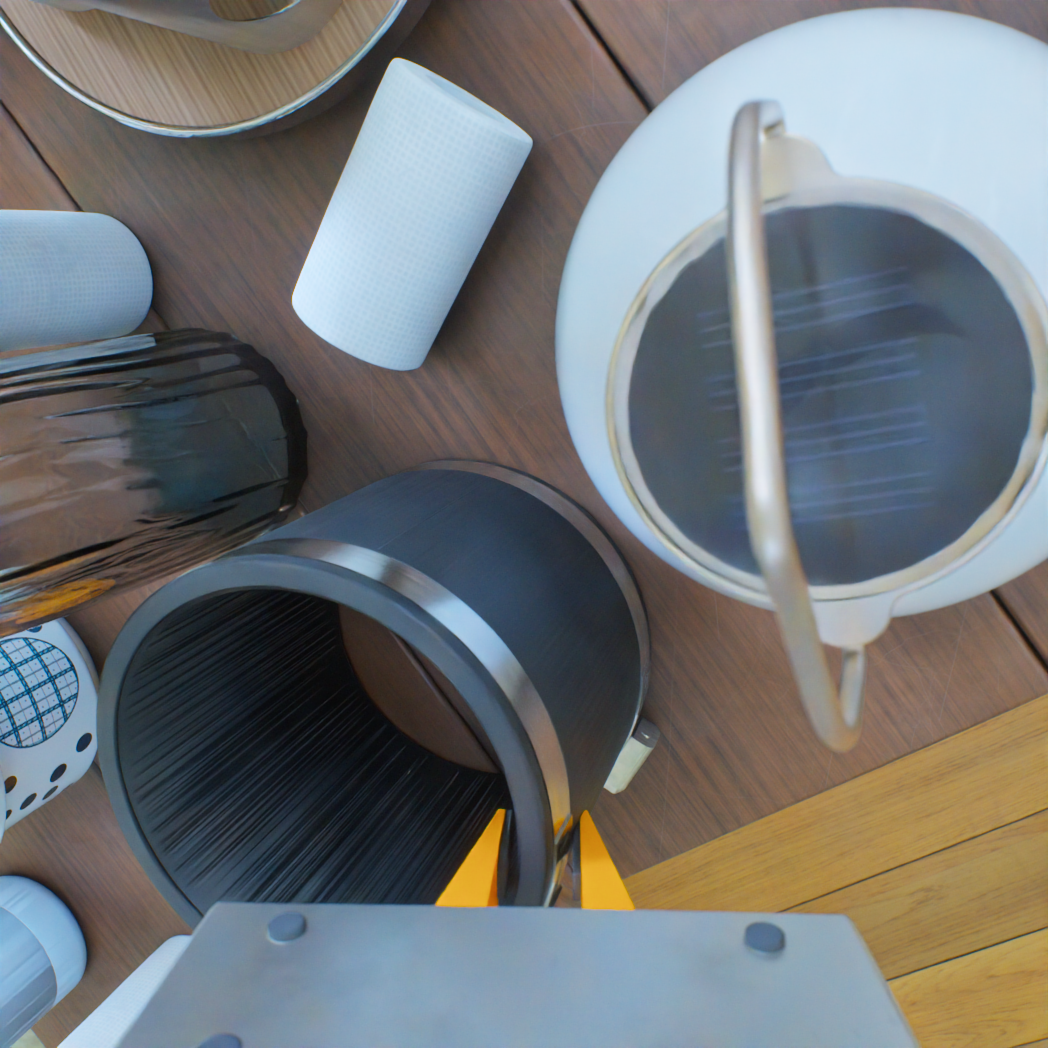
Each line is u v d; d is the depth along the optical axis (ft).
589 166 0.899
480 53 0.904
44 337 1.005
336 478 1.105
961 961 3.674
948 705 0.932
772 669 0.985
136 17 0.746
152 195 1.078
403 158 0.810
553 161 0.909
